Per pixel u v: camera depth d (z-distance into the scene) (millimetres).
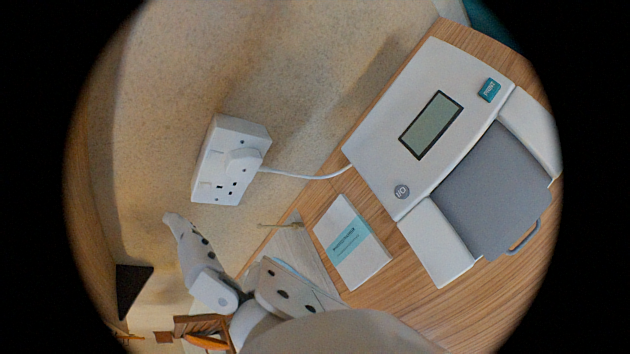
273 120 319
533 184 117
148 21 129
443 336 205
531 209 116
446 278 163
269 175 407
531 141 111
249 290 87
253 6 177
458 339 186
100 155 203
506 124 135
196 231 116
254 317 63
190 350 1640
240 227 496
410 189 208
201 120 263
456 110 172
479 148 165
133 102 189
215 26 178
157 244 406
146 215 331
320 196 435
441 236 176
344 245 358
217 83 235
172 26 151
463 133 168
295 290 103
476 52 210
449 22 237
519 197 128
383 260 298
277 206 494
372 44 275
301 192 482
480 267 197
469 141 163
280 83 276
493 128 152
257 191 426
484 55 200
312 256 429
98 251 240
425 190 196
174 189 325
